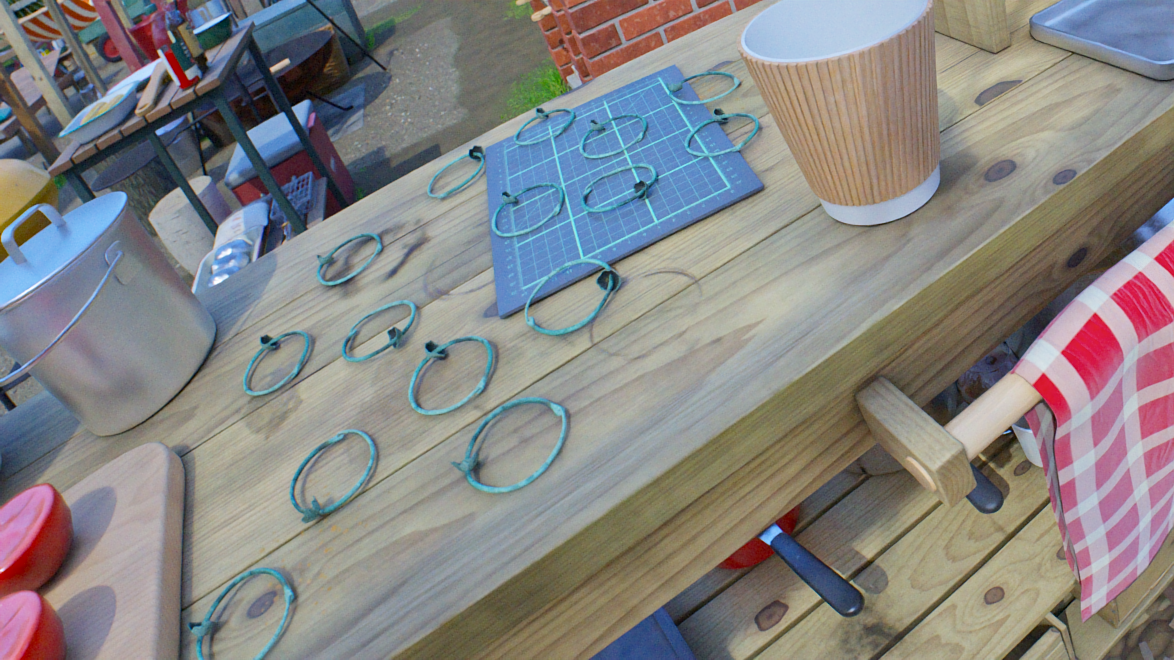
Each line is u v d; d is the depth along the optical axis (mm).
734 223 418
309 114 1881
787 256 390
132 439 261
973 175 438
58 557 168
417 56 3117
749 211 427
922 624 633
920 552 700
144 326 278
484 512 254
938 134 415
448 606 215
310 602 204
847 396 363
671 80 577
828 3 417
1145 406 458
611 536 263
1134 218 516
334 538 232
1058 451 397
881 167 380
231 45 1288
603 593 278
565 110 550
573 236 410
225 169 2340
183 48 1047
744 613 641
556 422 297
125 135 953
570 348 338
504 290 371
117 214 273
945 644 614
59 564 168
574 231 415
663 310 359
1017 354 891
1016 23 608
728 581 672
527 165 486
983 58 562
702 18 1999
